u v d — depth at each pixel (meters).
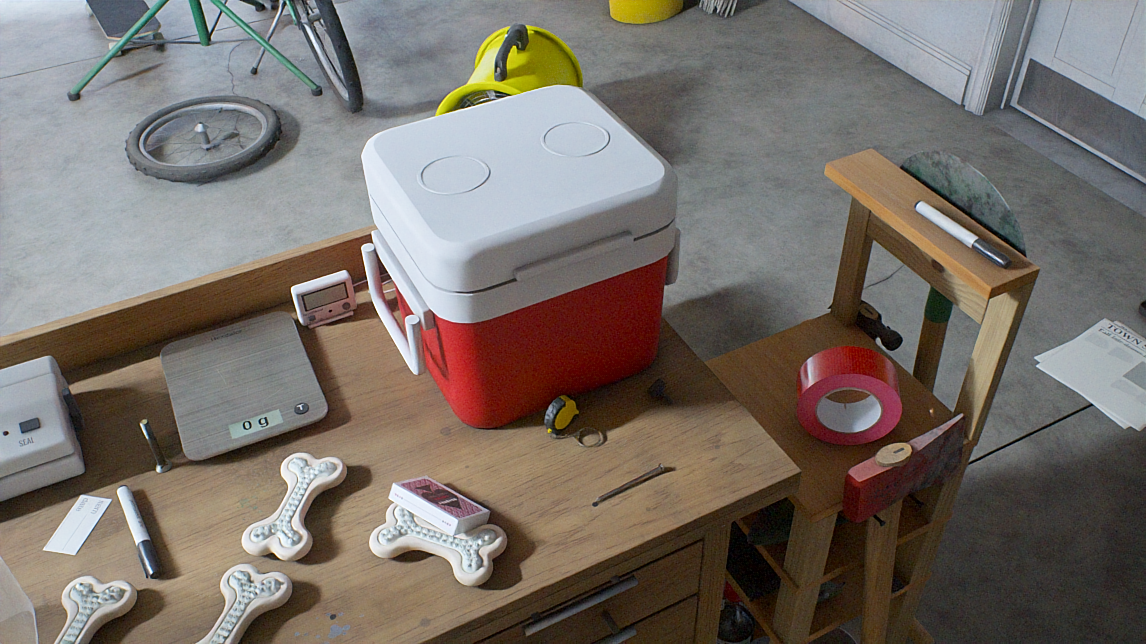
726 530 1.258
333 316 1.368
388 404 1.249
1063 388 2.495
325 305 1.350
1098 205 3.065
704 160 3.300
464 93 2.884
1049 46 3.271
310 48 3.697
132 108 3.639
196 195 3.214
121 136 3.495
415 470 1.169
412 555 1.081
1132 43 3.006
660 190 1.095
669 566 1.248
